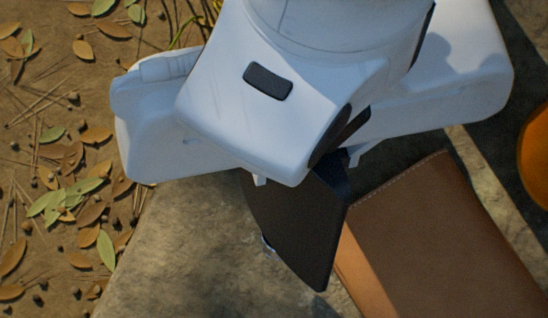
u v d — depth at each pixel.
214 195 0.957
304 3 0.600
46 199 1.723
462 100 0.747
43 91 1.762
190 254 0.947
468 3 0.723
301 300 0.932
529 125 0.893
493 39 0.718
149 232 0.953
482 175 0.945
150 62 0.676
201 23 1.769
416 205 0.921
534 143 0.882
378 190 0.926
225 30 0.637
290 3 0.606
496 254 0.907
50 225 1.714
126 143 0.717
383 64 0.631
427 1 0.623
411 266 0.910
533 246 0.929
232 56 0.634
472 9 0.722
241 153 0.628
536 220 0.934
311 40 0.615
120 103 0.692
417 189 0.924
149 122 0.690
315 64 0.628
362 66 0.628
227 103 0.629
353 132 0.726
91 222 1.706
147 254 0.949
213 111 0.629
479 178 0.945
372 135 0.757
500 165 0.946
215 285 0.939
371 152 0.956
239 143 0.626
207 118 0.629
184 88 0.633
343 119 0.639
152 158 0.720
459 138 0.954
